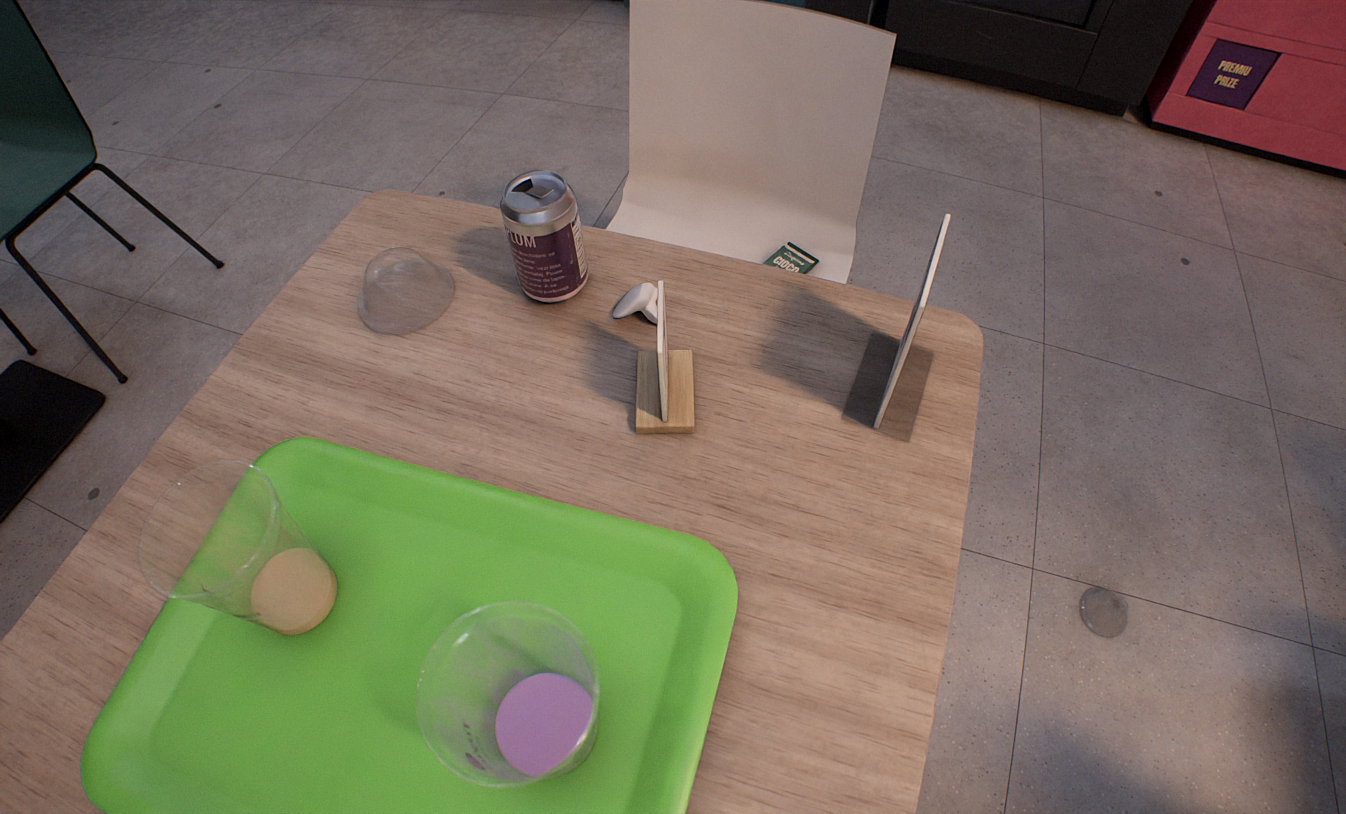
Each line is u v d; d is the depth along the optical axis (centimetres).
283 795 40.3
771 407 57.1
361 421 57.6
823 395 57.7
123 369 159.7
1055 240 175.8
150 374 158.3
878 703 43.5
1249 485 131.6
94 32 287.7
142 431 148.3
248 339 63.6
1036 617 118.6
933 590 47.7
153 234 191.0
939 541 49.9
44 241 193.1
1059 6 187.1
